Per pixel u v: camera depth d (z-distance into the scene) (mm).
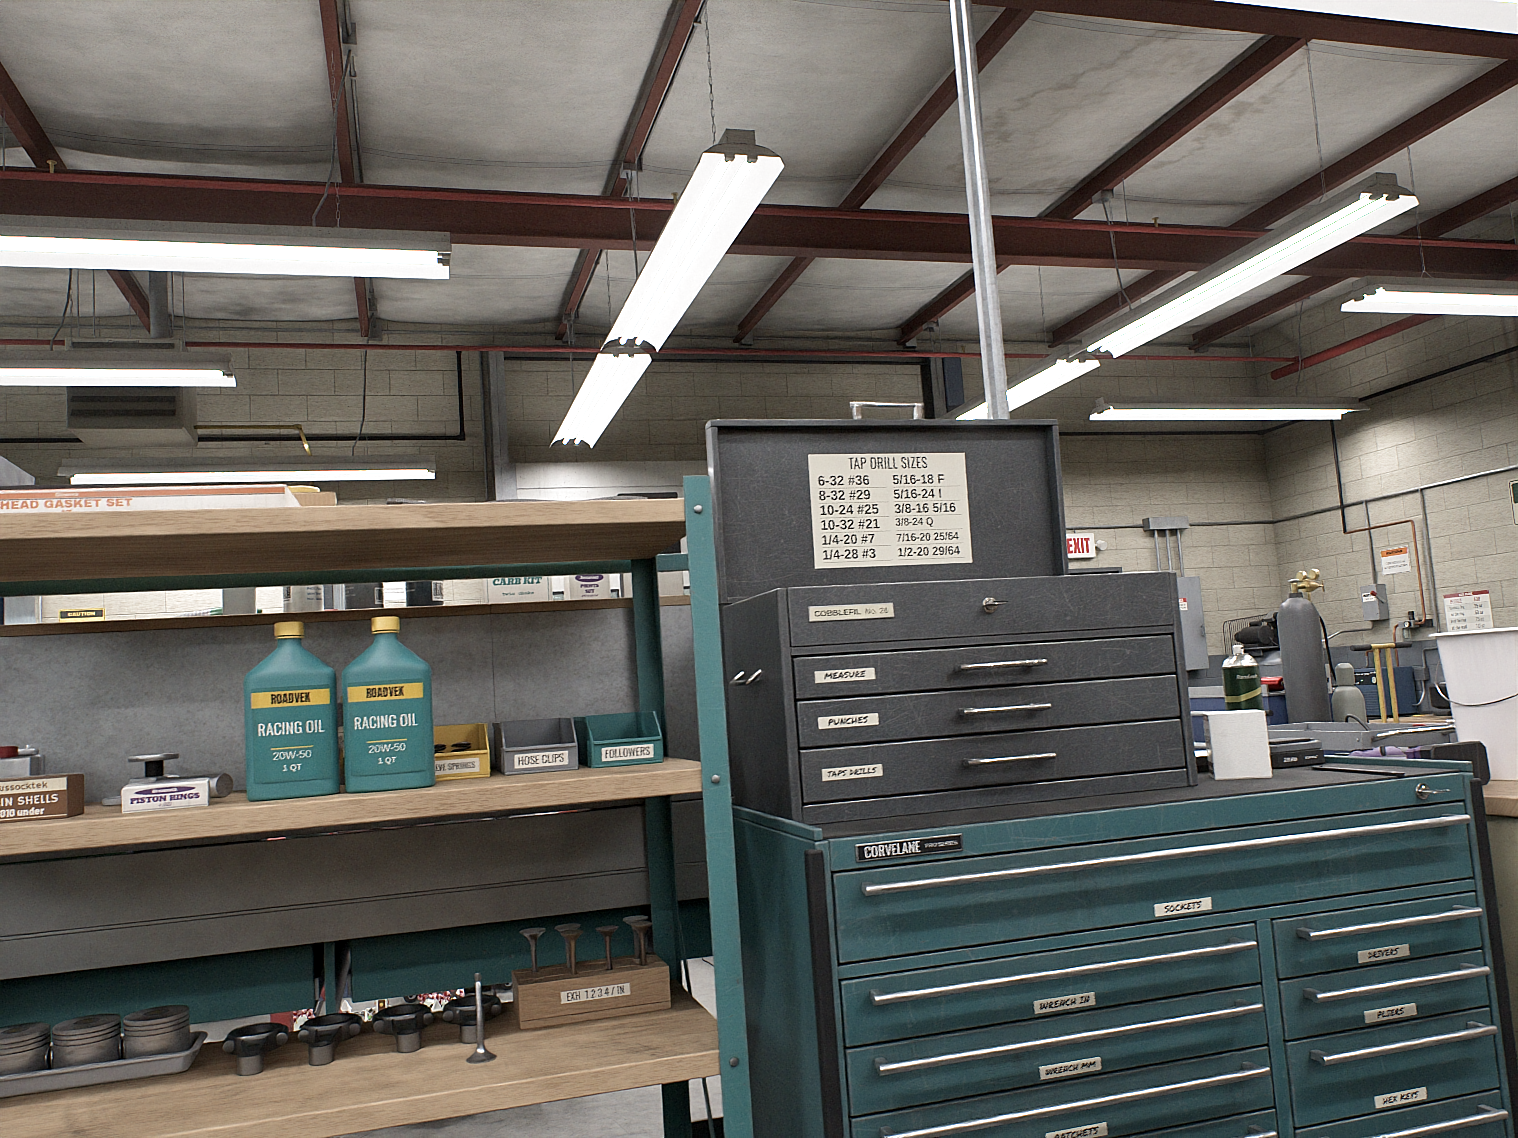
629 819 1970
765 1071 1781
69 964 1729
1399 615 10009
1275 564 11375
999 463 2193
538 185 7091
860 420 2094
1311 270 8420
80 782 1486
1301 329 10967
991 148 6997
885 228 7571
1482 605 9230
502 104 6098
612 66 5846
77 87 5690
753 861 1801
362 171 6609
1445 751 2027
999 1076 1557
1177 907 1655
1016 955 1592
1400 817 1774
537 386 9641
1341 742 4449
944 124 6695
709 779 1575
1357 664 10472
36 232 4745
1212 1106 1635
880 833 1562
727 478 2048
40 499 1448
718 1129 2428
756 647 1804
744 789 1898
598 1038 1631
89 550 1508
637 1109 3456
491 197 6173
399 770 1535
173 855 1781
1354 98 6678
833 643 1710
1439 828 1791
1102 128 6858
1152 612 1859
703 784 1572
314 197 6630
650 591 2009
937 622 1758
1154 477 11121
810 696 1694
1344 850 1741
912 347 10545
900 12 5514
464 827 1898
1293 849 1717
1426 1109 1728
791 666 1690
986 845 1589
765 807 1789
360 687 1538
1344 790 1753
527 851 1920
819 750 1688
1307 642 6923
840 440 2111
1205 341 11149
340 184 6608
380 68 5723
